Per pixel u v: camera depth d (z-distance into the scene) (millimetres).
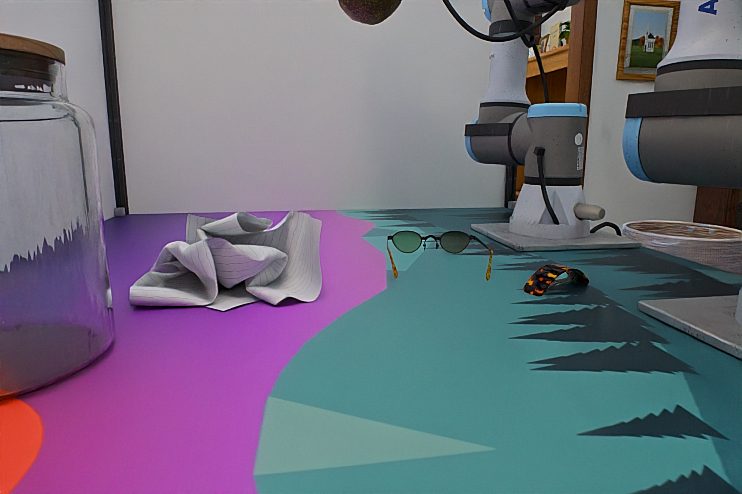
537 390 313
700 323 401
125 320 435
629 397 303
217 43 1050
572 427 271
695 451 247
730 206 2403
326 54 1087
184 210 1109
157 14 1021
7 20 659
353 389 314
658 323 429
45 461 239
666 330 412
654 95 443
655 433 264
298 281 531
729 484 222
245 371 339
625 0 2341
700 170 423
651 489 220
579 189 775
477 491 221
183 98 1062
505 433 266
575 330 414
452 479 229
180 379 326
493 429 270
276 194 1132
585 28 2360
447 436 263
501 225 887
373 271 605
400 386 318
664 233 2358
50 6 782
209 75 1060
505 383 322
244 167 1110
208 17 1037
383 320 438
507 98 841
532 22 836
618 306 475
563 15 3665
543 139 760
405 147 1153
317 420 279
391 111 1132
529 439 260
